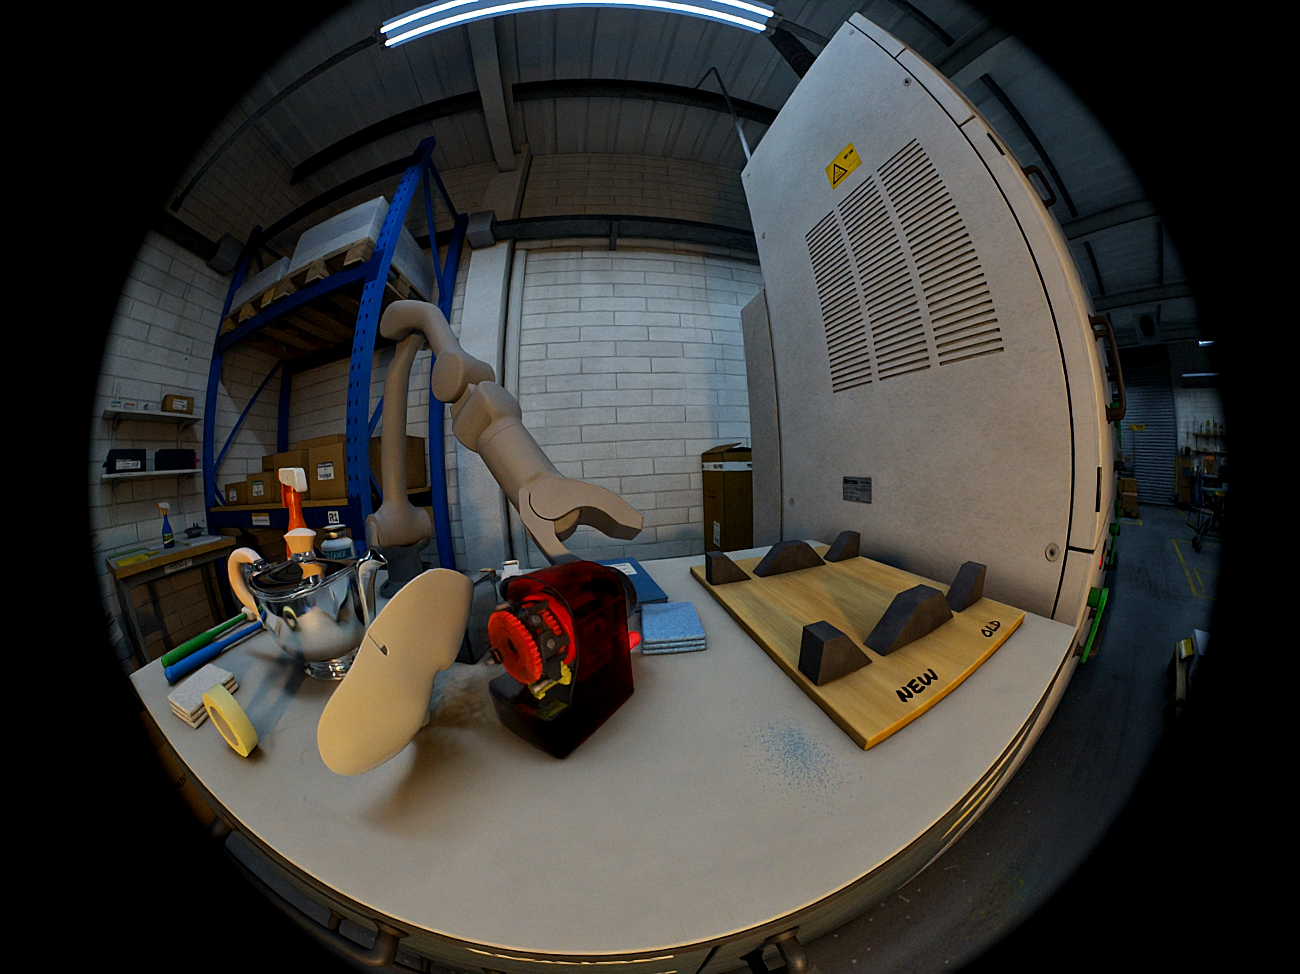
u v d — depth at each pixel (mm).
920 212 302
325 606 169
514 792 128
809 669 220
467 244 1752
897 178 307
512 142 1462
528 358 1917
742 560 560
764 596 398
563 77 1001
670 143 1830
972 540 329
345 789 77
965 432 337
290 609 141
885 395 493
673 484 2141
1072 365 149
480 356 1713
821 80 309
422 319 373
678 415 2124
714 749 172
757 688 234
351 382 908
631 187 1953
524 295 1878
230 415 870
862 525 578
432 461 1712
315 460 927
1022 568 239
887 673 199
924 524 425
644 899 65
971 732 111
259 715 79
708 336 2135
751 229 2160
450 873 57
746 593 415
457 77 708
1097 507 131
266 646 165
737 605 380
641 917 55
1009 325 227
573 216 1595
